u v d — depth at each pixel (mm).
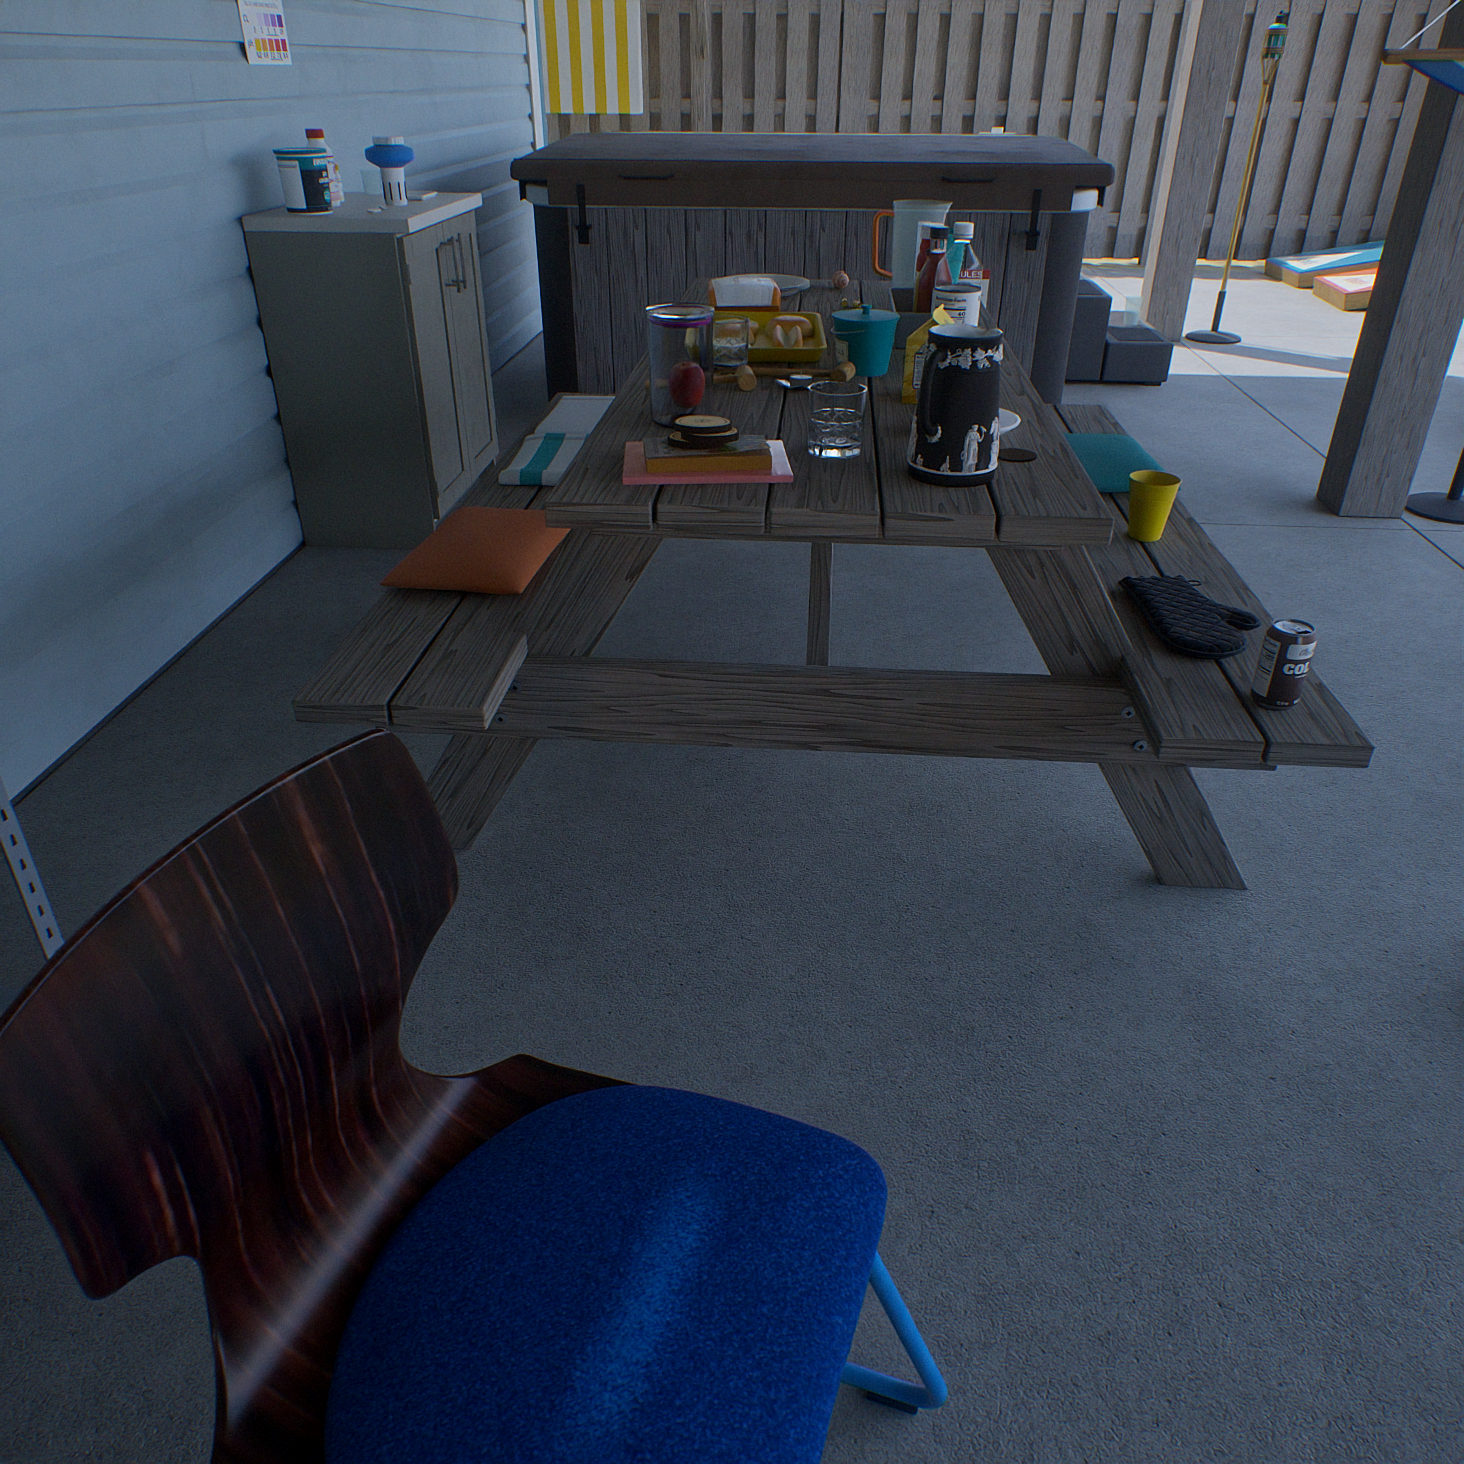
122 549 2525
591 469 1588
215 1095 740
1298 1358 1271
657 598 3085
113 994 673
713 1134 941
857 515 1450
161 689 2627
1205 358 5664
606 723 1885
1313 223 8107
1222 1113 1569
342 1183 893
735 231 4025
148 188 2570
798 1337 802
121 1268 660
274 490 3217
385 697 1663
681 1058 1654
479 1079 1021
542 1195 897
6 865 2047
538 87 5811
